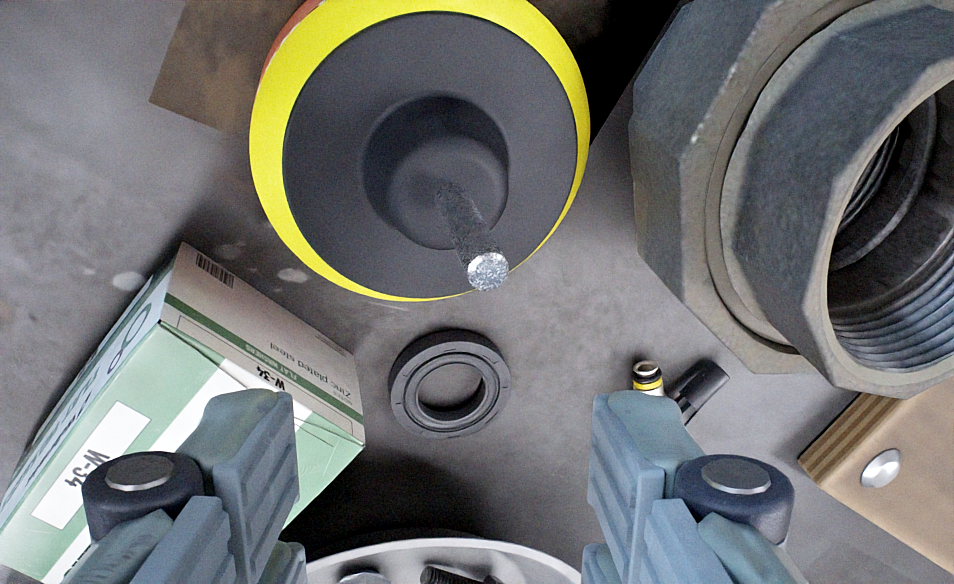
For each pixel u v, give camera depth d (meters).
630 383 0.245
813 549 0.329
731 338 0.166
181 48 0.161
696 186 0.144
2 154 0.161
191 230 0.183
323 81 0.133
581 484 0.264
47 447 0.167
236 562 0.091
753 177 0.141
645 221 0.169
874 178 0.198
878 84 0.118
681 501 0.083
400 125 0.135
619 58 0.188
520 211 0.157
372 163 0.138
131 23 0.155
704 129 0.138
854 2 0.135
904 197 0.186
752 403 0.265
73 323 0.187
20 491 0.167
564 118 0.149
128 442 0.161
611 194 0.208
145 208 0.177
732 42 0.135
